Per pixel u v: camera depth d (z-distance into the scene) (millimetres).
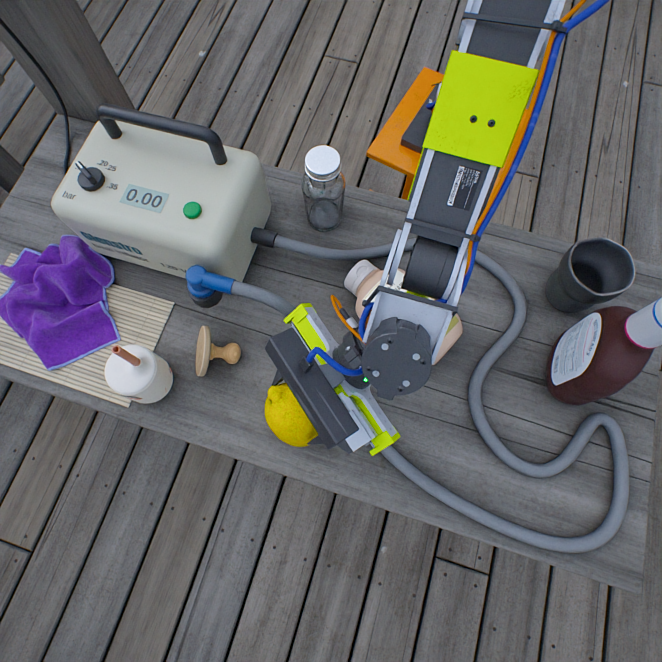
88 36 670
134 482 1194
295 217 727
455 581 1098
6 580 1125
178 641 1073
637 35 1654
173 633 1091
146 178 580
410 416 621
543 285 678
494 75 342
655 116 1533
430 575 1124
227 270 604
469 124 359
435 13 1718
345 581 1106
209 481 1190
